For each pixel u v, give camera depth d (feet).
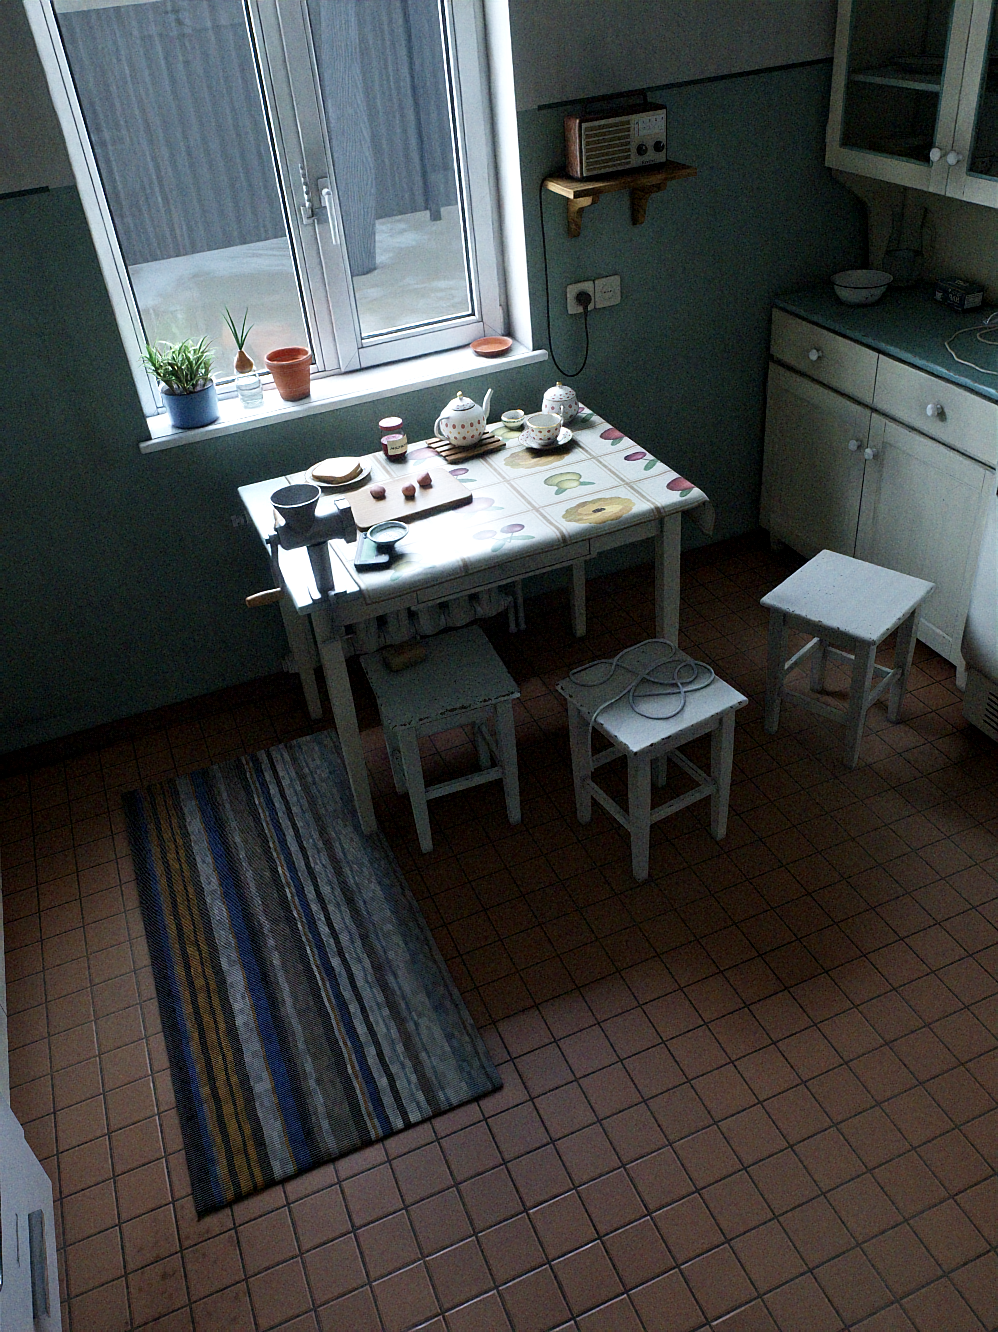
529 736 10.043
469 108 9.296
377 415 9.917
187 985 7.991
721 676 10.536
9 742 10.191
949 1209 6.216
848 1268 6.003
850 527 10.656
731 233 10.351
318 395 9.722
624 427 11.023
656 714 7.850
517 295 10.115
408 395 9.933
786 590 9.044
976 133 8.490
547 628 11.491
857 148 9.722
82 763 10.299
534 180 9.352
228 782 9.841
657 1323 5.860
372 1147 6.839
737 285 10.673
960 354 9.109
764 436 11.605
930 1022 7.220
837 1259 6.047
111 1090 7.344
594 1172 6.579
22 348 8.478
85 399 8.858
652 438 11.227
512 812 9.010
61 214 8.106
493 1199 6.497
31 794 9.989
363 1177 6.682
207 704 10.759
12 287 8.232
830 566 9.292
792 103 9.904
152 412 9.654
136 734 10.594
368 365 10.136
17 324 8.376
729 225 10.299
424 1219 6.435
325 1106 7.073
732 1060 7.118
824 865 8.433
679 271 10.346
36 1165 6.383
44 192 7.988
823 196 10.528
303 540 7.308
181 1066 7.418
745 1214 6.294
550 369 10.356
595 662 8.451
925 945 7.732
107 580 9.736
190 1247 6.421
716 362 11.046
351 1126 6.944
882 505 10.135
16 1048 7.693
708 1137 6.698
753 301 10.839
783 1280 5.982
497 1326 5.918
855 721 8.983
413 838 9.077
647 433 11.170
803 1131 6.676
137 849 9.225
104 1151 6.979
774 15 9.416
